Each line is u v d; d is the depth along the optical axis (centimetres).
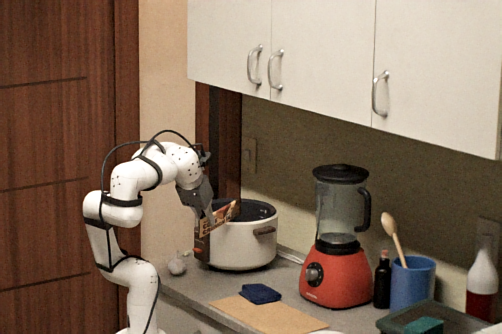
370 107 286.0
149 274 300.9
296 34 305.5
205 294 331.1
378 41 280.0
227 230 341.3
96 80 447.5
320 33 297.5
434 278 309.2
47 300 458.4
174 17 485.5
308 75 304.0
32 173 442.3
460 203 307.1
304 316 313.3
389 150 327.1
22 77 431.0
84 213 300.3
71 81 442.0
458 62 259.3
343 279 316.1
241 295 328.0
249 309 318.6
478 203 301.7
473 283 292.8
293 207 367.8
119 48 454.8
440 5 261.2
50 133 442.4
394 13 274.0
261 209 359.0
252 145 379.7
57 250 455.7
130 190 290.0
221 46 334.4
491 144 254.7
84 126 449.4
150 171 294.4
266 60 317.9
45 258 453.7
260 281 341.0
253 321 310.3
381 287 316.6
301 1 301.8
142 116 487.8
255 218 361.4
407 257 316.5
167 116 494.7
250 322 309.6
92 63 444.9
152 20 479.9
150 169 294.6
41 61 433.6
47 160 444.4
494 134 253.6
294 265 354.2
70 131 446.7
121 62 456.7
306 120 356.0
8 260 445.4
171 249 511.7
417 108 272.4
